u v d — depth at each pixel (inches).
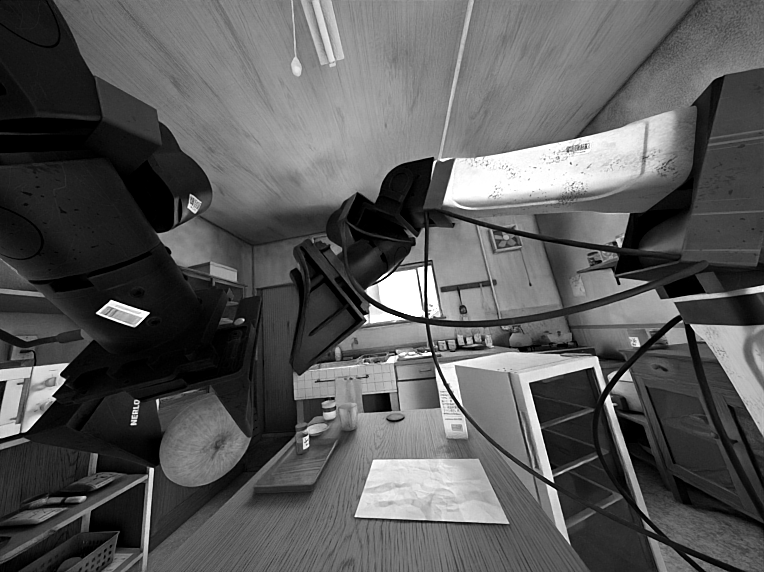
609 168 6.79
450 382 29.78
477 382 41.64
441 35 44.47
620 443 36.15
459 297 101.52
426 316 9.74
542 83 56.08
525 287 97.59
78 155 4.20
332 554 15.26
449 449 26.39
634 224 8.21
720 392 37.21
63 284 4.42
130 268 4.73
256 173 74.03
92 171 4.08
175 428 6.59
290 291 122.15
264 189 82.00
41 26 3.28
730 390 36.15
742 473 6.46
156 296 5.24
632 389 56.52
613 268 69.25
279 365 115.20
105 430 5.65
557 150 7.61
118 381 5.01
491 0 40.43
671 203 7.21
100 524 50.23
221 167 69.94
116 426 5.93
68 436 5.15
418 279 107.82
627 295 4.91
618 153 6.71
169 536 52.85
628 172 6.51
